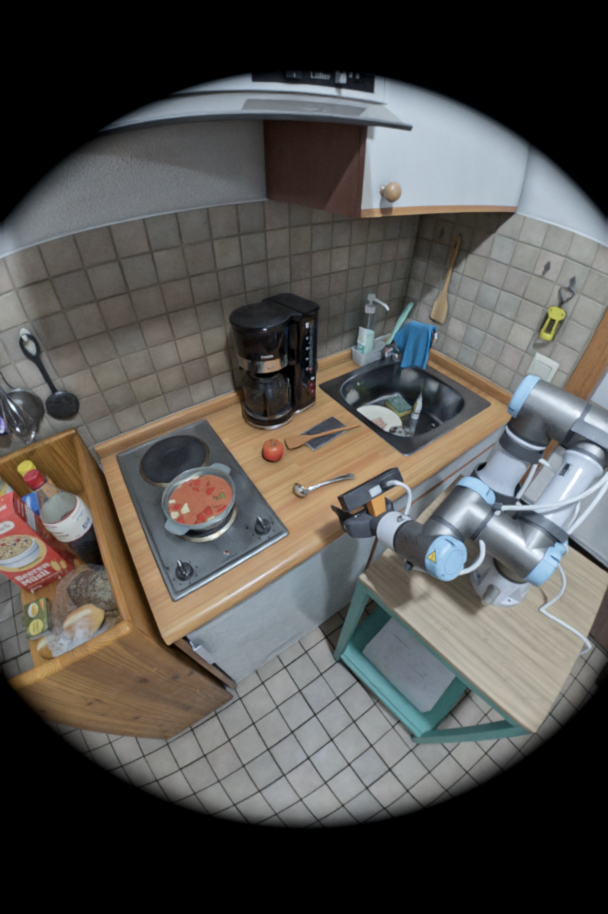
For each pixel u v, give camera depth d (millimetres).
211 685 917
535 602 653
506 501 563
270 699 1201
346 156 536
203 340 922
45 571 698
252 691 1220
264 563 713
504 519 460
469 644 602
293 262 934
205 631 710
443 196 655
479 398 1135
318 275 1013
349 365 1280
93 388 816
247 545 739
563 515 430
